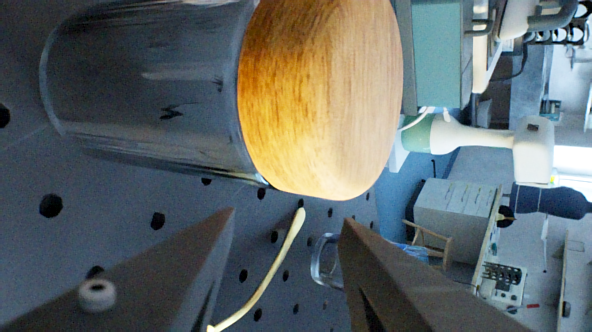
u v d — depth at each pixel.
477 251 3.774
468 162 5.221
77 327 0.051
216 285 0.092
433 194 3.916
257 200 0.368
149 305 0.058
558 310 3.206
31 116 0.202
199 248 0.077
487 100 5.734
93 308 0.054
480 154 5.308
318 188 0.147
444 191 3.919
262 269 0.387
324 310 0.512
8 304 0.203
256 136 0.141
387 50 0.162
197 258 0.073
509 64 5.344
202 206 0.310
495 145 0.929
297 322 0.457
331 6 0.129
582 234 3.940
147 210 0.268
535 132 0.870
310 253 0.464
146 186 0.265
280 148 0.138
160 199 0.276
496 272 3.136
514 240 4.050
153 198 0.271
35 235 0.210
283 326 0.433
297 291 0.449
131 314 0.055
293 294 0.442
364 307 0.088
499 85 5.547
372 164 0.165
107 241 0.246
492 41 0.895
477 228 3.636
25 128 0.200
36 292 0.214
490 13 0.859
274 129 0.135
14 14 0.190
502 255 3.932
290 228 0.400
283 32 0.130
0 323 0.201
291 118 0.130
